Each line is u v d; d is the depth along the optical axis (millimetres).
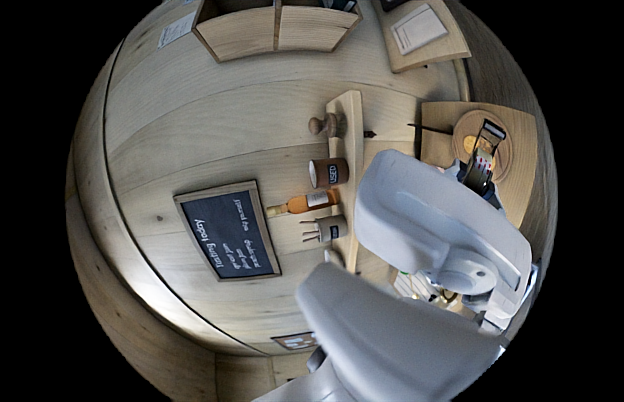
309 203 411
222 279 541
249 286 612
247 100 337
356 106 259
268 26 165
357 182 327
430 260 54
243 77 304
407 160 96
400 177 89
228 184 406
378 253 98
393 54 313
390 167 95
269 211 409
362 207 77
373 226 74
